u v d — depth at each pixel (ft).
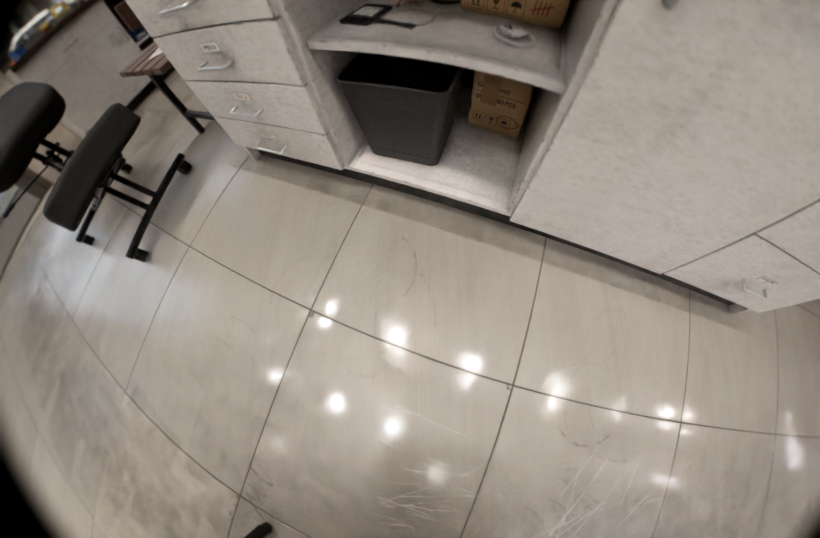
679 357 2.032
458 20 1.363
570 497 1.613
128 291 2.250
